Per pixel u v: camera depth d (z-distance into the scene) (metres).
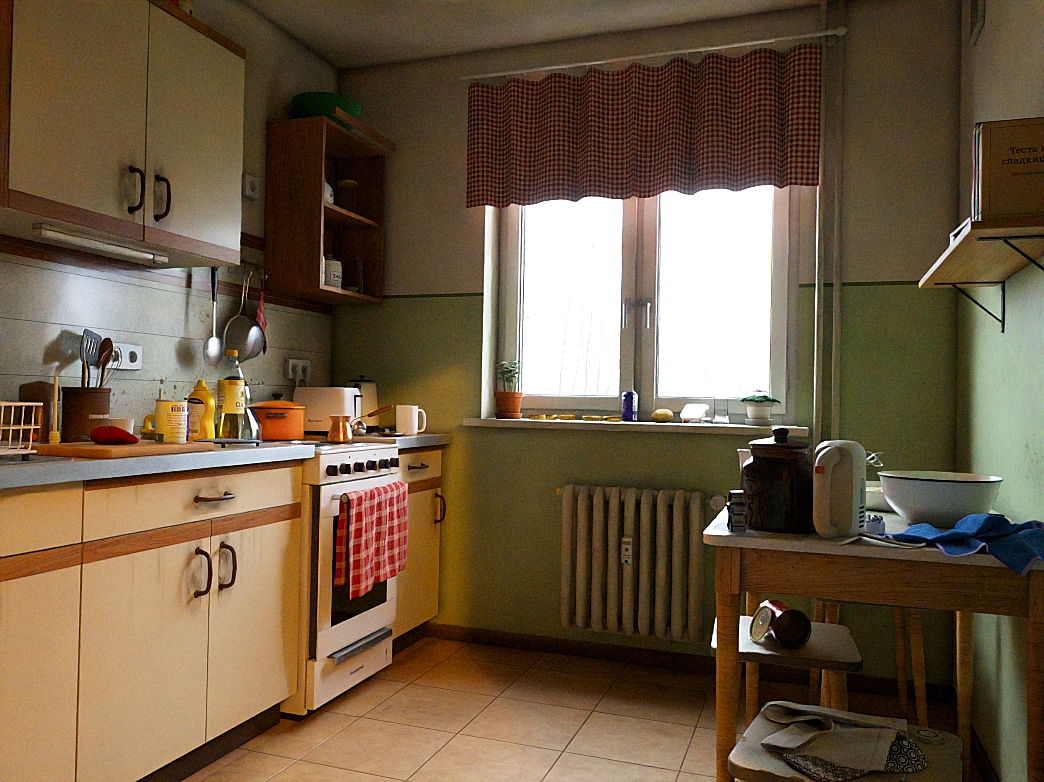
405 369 3.542
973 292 2.544
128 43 2.173
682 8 3.047
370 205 3.573
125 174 2.169
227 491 2.189
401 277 3.557
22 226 2.057
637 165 3.123
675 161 3.029
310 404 3.140
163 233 2.297
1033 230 1.520
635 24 3.183
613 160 3.174
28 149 1.902
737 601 1.653
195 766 2.179
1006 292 2.104
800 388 2.995
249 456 2.212
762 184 2.931
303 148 3.150
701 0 2.983
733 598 1.649
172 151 2.326
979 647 2.374
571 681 2.952
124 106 2.163
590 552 3.168
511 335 3.532
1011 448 2.026
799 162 2.905
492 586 3.386
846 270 2.951
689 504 2.997
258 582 2.322
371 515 2.648
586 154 3.149
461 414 3.448
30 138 1.906
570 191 3.210
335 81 3.665
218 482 2.160
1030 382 1.858
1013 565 1.430
